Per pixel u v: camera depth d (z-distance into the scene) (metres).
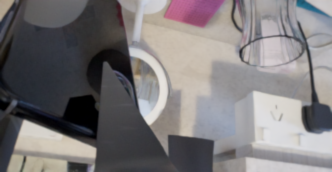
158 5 0.519
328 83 0.715
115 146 0.071
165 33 0.614
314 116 0.388
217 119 0.577
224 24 0.584
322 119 0.390
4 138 0.095
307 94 0.679
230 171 0.368
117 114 0.082
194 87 0.587
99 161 0.066
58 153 0.462
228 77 0.624
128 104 0.087
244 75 0.640
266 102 0.402
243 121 0.417
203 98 0.585
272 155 0.387
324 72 0.725
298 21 0.519
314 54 0.666
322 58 0.742
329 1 0.427
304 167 0.364
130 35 0.585
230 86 0.617
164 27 0.614
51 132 0.432
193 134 0.548
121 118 0.081
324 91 0.700
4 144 0.095
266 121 0.390
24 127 0.427
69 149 0.469
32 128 0.430
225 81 0.617
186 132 0.545
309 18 0.542
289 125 0.400
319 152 0.405
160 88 0.450
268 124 0.389
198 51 0.624
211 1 0.515
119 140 0.073
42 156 0.453
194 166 0.327
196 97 0.580
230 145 0.466
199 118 0.565
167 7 0.548
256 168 0.340
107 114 0.082
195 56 0.617
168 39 0.611
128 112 0.083
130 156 0.068
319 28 0.569
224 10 0.542
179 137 0.353
